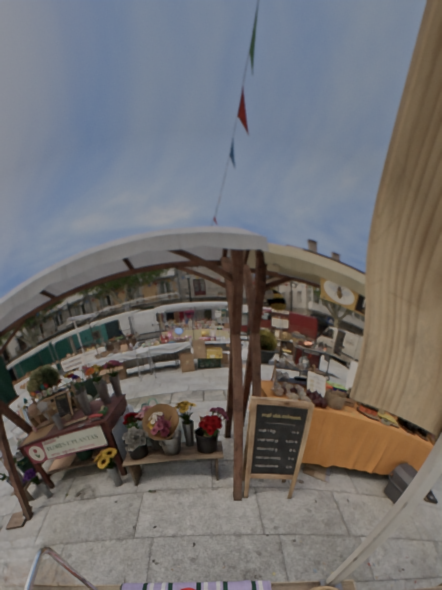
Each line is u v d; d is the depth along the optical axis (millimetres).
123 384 4169
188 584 673
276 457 1611
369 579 1528
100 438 1809
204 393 3330
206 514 1929
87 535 1942
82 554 1847
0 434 1466
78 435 1747
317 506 1900
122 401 1929
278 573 1623
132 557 1785
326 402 1402
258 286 629
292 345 4349
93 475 2371
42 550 383
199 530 1854
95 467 2449
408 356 82
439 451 170
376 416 1444
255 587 649
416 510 1833
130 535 1891
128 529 1924
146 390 3686
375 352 107
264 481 2083
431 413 136
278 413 1298
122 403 1937
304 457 1919
